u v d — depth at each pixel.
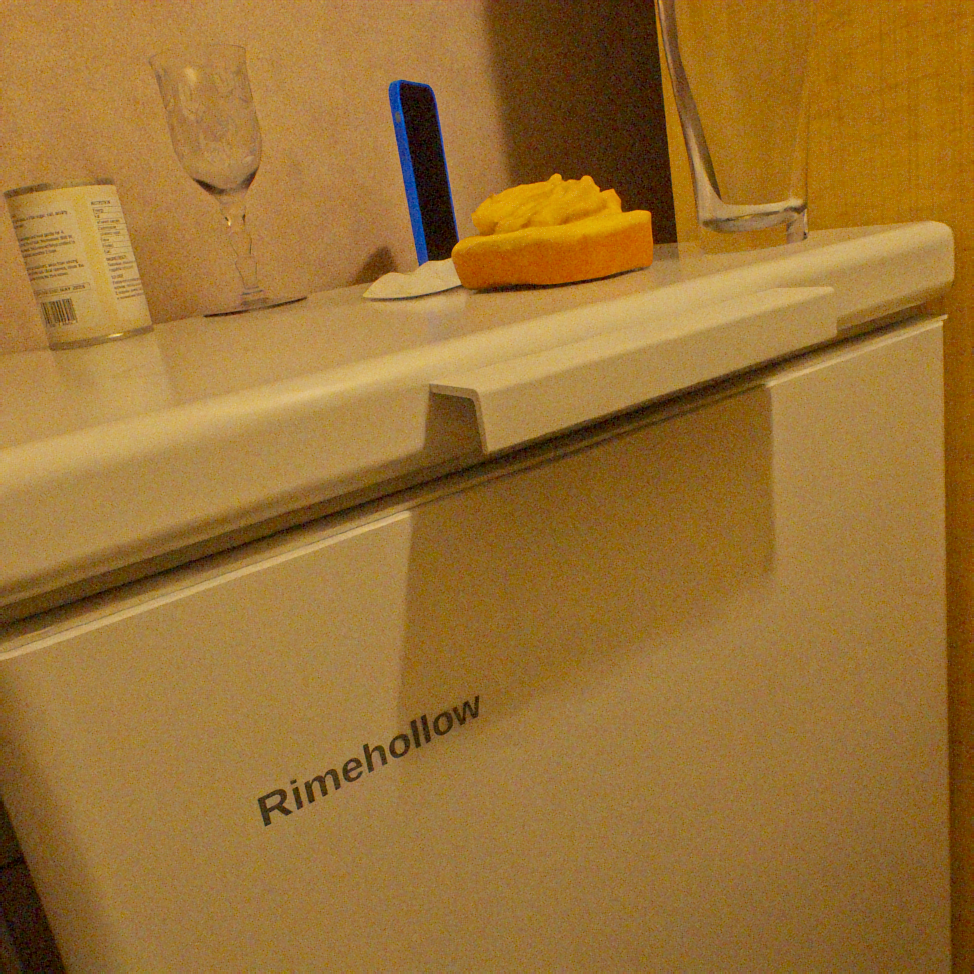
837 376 0.479
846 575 0.512
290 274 0.907
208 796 0.310
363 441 0.319
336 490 0.319
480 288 0.529
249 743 0.316
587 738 0.412
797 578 0.485
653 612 0.425
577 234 0.470
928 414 0.535
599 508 0.395
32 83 0.755
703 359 0.364
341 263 0.937
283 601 0.315
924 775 0.599
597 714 0.413
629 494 0.404
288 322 0.545
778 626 0.482
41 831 0.285
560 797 0.408
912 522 0.543
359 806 0.346
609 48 1.093
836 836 0.547
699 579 0.440
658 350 0.349
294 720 0.325
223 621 0.304
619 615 0.412
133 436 0.278
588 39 1.073
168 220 0.833
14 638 0.272
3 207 0.756
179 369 0.394
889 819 0.581
